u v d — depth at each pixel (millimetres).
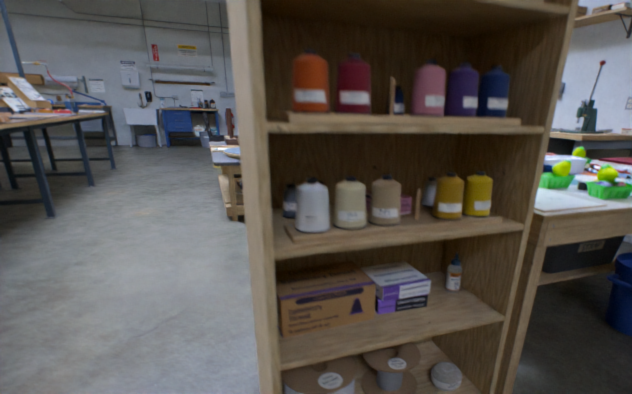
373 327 936
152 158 6057
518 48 866
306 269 1002
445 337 1292
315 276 962
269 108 887
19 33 6559
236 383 1249
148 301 1742
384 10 756
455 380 1117
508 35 889
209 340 1470
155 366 1317
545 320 1686
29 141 2697
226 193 3276
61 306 1677
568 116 3097
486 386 1112
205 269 2094
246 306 1725
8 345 1404
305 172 975
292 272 981
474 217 898
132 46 7206
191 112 7932
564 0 747
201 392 1206
